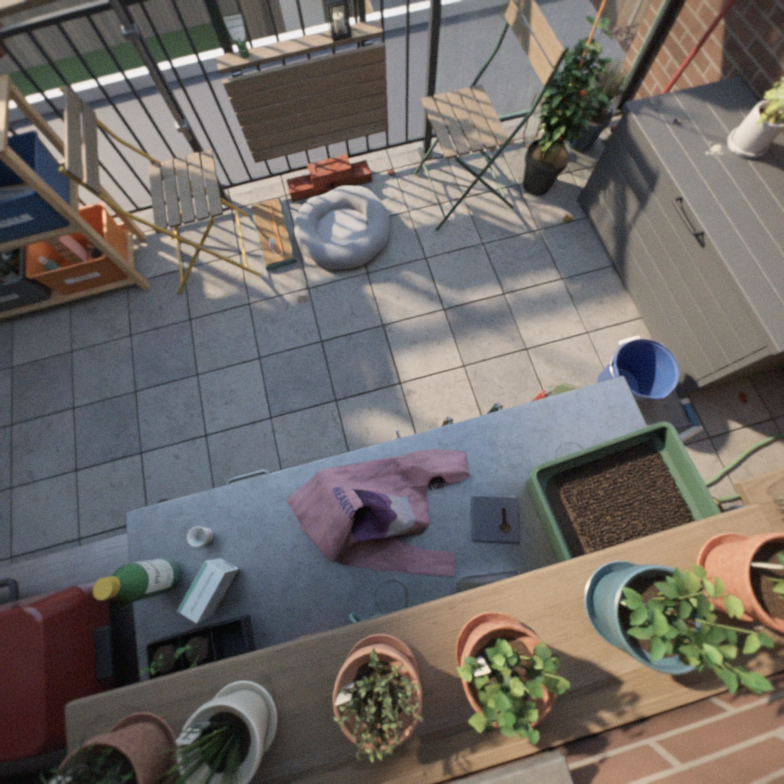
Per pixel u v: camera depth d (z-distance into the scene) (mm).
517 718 458
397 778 525
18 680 780
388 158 2373
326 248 2052
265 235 2193
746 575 539
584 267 2107
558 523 857
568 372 1942
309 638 640
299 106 1777
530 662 498
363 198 2144
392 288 2114
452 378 1956
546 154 2063
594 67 1641
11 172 1732
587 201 2150
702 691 538
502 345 1996
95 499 1849
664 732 499
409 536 942
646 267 1860
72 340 2100
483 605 644
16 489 1877
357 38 1618
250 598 915
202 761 501
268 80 1644
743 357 1504
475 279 2110
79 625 880
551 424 1007
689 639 497
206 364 2028
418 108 2564
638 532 845
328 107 1816
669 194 1630
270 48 1612
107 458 1905
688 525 668
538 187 2190
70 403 1995
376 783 526
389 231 2219
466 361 1979
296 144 1942
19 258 2064
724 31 1744
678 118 1673
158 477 1869
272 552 943
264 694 607
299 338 2049
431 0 1664
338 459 1002
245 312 2106
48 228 1695
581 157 2322
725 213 1528
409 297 2095
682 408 1868
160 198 1771
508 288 2087
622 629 545
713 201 1544
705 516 835
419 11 2739
